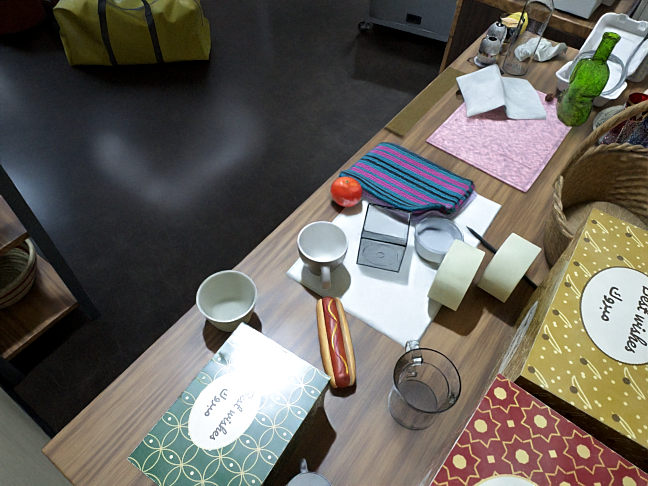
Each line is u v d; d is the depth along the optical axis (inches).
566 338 18.94
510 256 28.45
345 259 32.66
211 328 29.05
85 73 105.37
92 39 102.73
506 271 28.41
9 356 58.75
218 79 105.97
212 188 85.13
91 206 81.36
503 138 41.23
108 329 67.27
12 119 94.69
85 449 24.51
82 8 98.60
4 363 58.42
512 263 28.31
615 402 17.39
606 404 17.33
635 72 47.31
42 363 63.80
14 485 24.51
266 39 117.29
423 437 25.55
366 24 118.90
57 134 92.45
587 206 36.33
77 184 84.42
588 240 22.17
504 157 39.69
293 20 123.64
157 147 91.28
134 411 25.79
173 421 21.68
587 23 55.10
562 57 50.23
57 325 67.34
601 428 17.17
